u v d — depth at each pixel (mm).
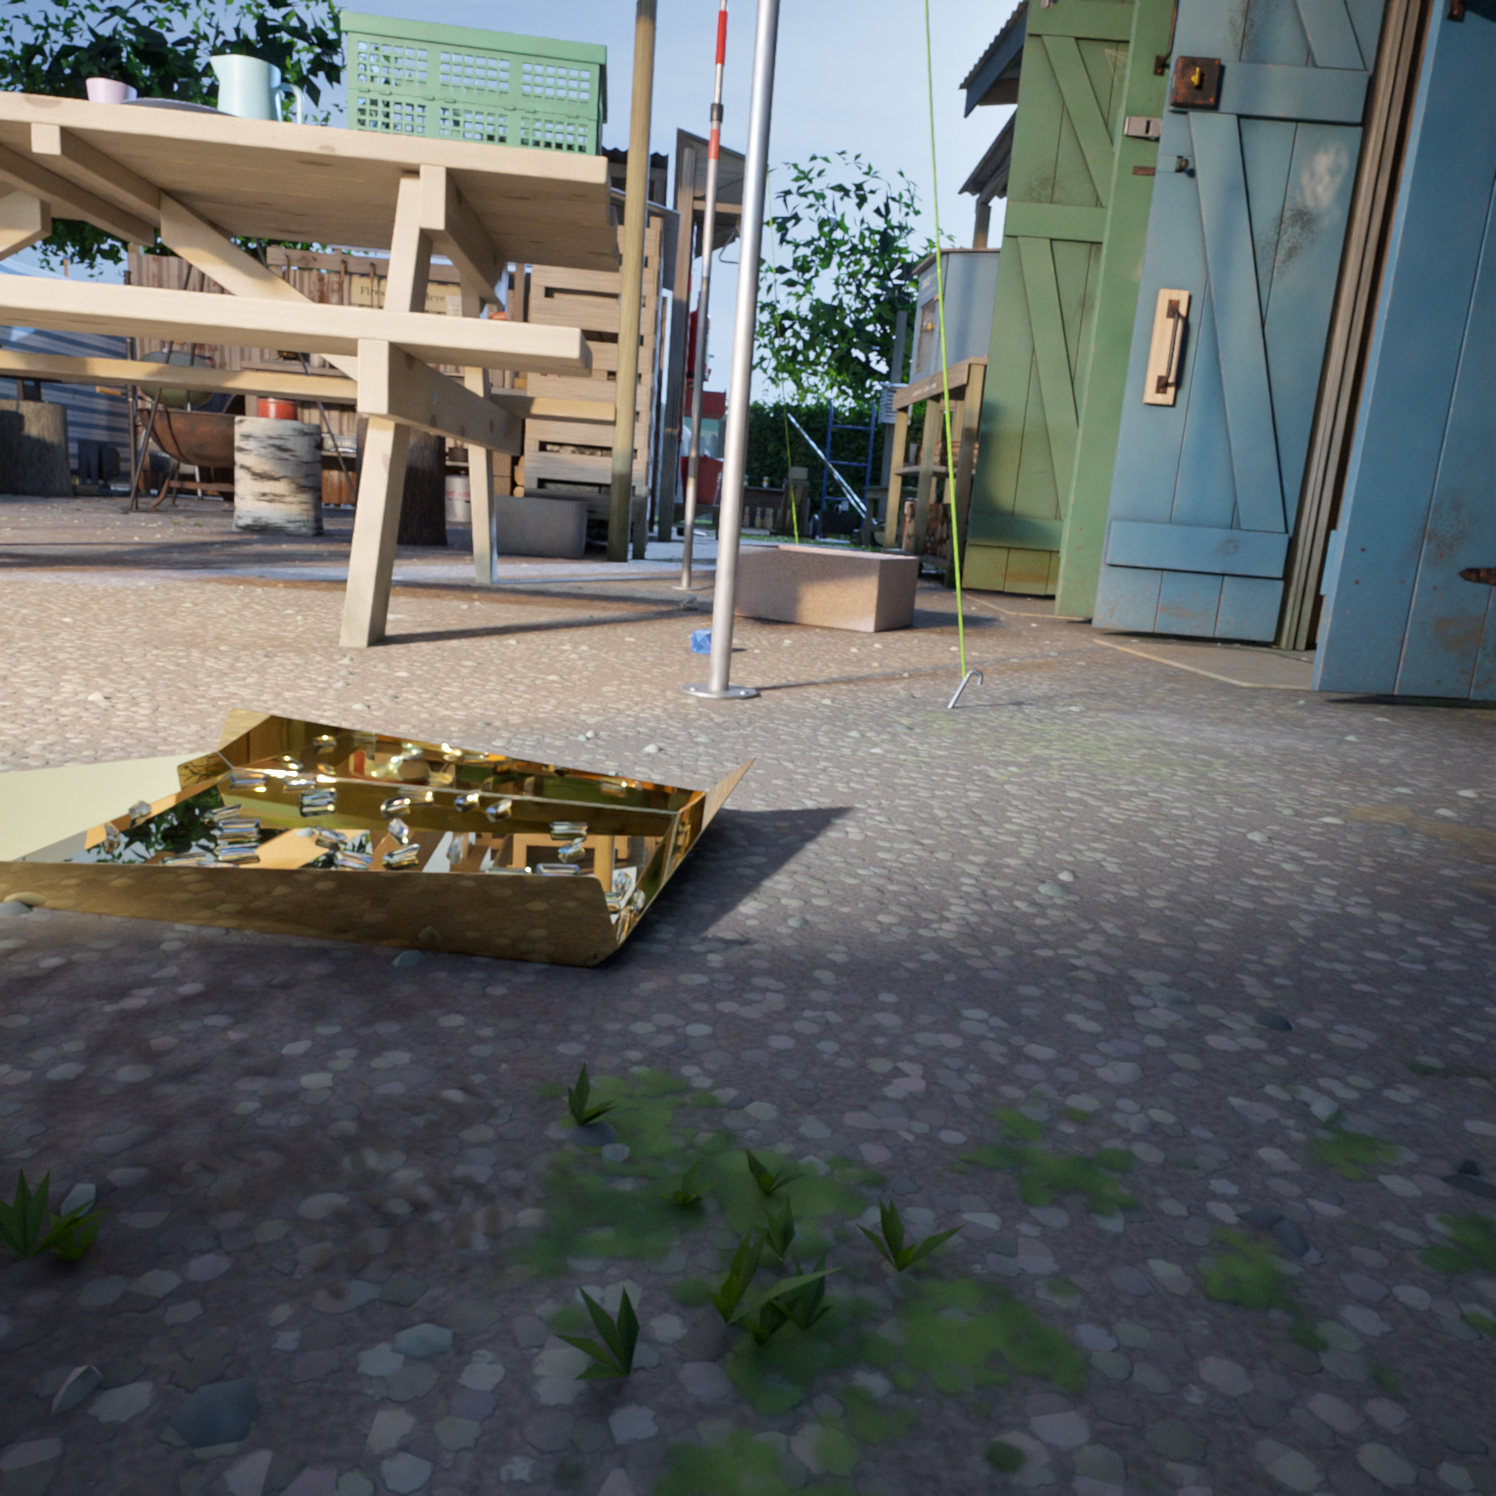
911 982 585
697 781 969
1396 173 2517
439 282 7502
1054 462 3695
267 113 1982
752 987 563
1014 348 3646
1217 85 2398
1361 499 1706
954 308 4642
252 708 1119
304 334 1434
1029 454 3711
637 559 4314
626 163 6500
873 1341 327
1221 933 696
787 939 630
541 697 1302
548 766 865
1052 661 2066
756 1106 452
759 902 685
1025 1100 474
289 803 807
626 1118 434
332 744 877
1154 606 2643
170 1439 277
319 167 1784
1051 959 632
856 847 814
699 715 1270
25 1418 279
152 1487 263
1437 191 1624
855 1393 307
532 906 564
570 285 4086
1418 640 1779
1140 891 766
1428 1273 380
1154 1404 313
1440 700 1940
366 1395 295
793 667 1716
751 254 1312
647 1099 449
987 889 744
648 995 545
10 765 851
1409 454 1706
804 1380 310
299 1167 389
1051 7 3424
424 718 1137
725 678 1416
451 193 1777
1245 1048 539
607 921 562
